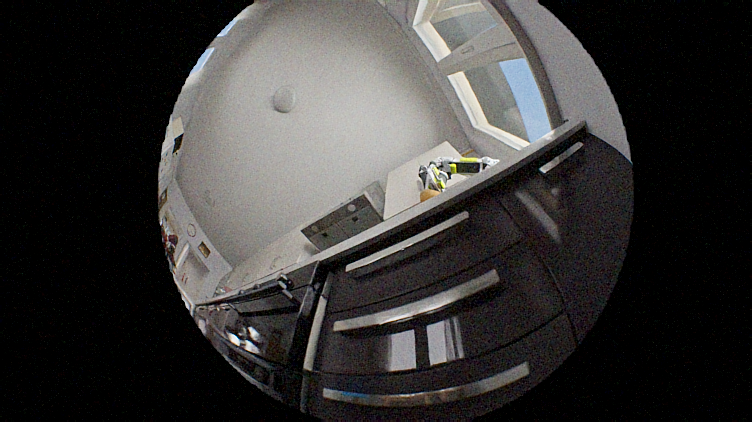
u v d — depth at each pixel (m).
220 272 2.860
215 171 2.163
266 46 1.464
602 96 0.165
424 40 1.247
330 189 2.315
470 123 1.635
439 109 1.909
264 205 2.423
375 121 1.970
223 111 1.770
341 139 2.050
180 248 1.875
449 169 0.854
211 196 2.325
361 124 1.982
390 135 2.037
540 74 0.360
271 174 2.217
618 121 0.136
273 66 1.613
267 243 2.748
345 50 1.614
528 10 0.199
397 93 1.840
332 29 1.482
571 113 0.343
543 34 0.236
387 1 0.830
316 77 1.733
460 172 0.926
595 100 0.205
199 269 3.212
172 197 1.980
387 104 1.891
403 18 1.193
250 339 0.294
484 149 1.540
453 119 1.905
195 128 1.786
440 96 1.804
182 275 2.249
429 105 1.892
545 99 0.392
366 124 1.983
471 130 1.710
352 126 1.989
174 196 2.069
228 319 0.435
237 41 1.255
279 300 0.394
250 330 0.329
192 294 2.325
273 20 1.277
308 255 1.499
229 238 2.769
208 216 2.564
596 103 0.207
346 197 2.363
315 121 1.951
